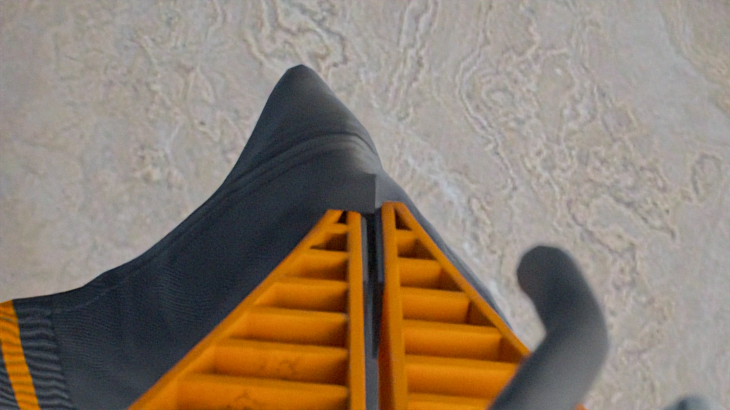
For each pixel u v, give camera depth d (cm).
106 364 40.7
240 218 36.7
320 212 34.4
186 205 76.1
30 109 75.7
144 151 76.5
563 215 80.8
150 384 39.8
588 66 83.9
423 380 28.6
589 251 80.6
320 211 34.4
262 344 28.6
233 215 37.0
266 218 35.7
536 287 14.0
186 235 38.4
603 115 83.2
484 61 82.5
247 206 36.7
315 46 80.4
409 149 79.9
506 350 29.7
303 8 80.9
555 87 83.0
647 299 80.5
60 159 75.3
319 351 28.6
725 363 80.5
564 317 13.0
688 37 85.9
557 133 82.2
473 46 82.6
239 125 78.1
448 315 31.1
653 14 85.8
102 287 40.3
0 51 76.3
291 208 35.0
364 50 81.0
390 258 32.3
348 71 80.4
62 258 73.9
